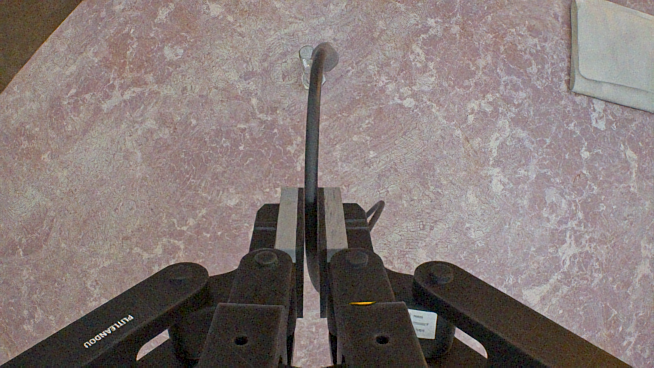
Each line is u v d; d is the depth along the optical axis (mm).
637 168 387
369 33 409
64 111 421
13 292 413
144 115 416
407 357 73
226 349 74
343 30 410
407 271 394
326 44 187
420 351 74
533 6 402
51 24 1270
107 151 415
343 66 408
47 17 1273
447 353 105
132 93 418
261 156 407
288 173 405
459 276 100
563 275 385
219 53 415
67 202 415
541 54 399
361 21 410
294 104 408
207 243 405
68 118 420
